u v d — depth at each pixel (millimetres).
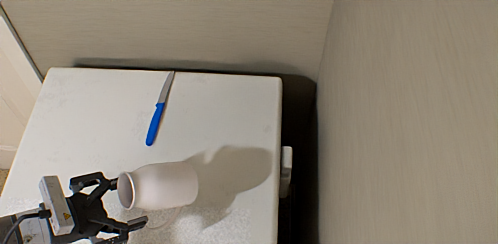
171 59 1163
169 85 1065
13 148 1708
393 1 478
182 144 975
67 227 593
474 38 277
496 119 245
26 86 1283
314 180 1131
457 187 293
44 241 626
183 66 1185
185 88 1060
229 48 1111
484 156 257
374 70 557
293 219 1690
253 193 911
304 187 1379
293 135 1452
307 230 1213
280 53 1114
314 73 1172
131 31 1078
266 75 1194
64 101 1040
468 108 283
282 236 1743
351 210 648
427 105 362
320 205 987
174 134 989
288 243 1727
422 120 373
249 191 914
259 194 910
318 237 982
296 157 1581
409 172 399
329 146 910
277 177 936
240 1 974
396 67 459
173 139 982
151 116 1016
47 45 1140
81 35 1100
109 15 1034
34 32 1097
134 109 1027
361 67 637
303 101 1285
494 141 246
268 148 970
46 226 625
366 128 586
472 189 270
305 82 1208
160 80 1074
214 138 984
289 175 1023
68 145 972
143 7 1006
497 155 241
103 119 1011
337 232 749
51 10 1026
